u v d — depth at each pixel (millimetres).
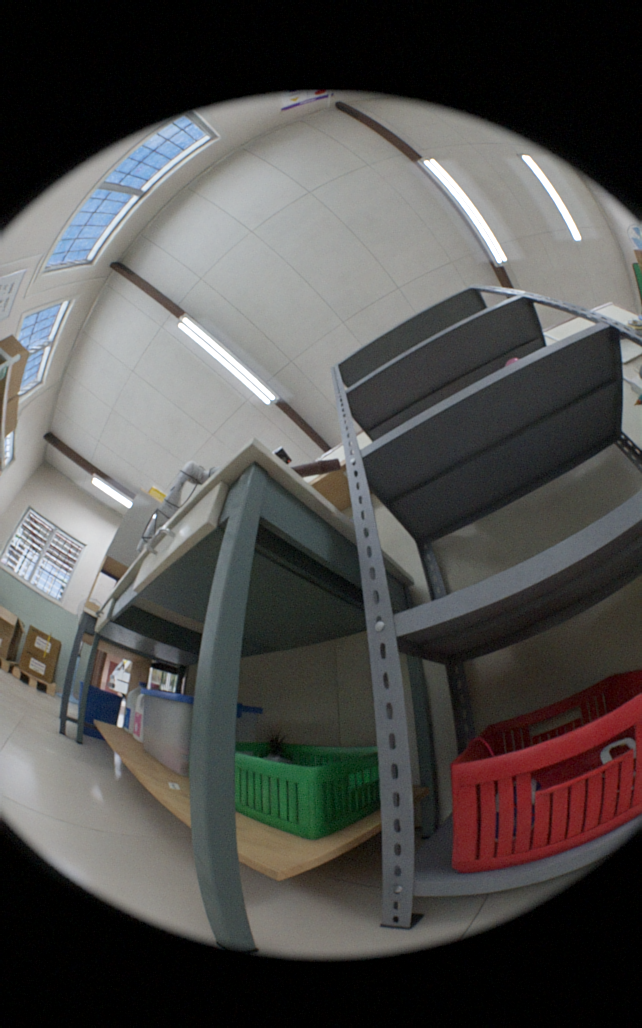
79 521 2968
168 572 475
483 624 384
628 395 448
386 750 224
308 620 657
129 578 706
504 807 116
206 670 211
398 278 1589
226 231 1164
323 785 256
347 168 702
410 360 721
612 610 351
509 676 462
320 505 495
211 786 136
